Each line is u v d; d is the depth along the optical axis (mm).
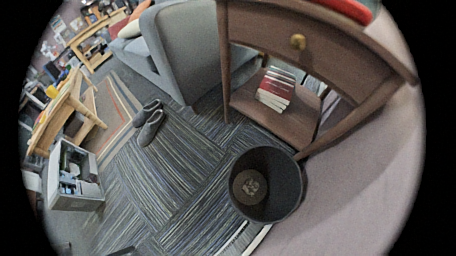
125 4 2059
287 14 140
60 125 373
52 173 231
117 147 655
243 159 389
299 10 112
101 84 1138
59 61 1382
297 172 303
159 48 293
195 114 733
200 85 527
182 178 561
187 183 549
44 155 277
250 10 174
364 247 50
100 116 821
